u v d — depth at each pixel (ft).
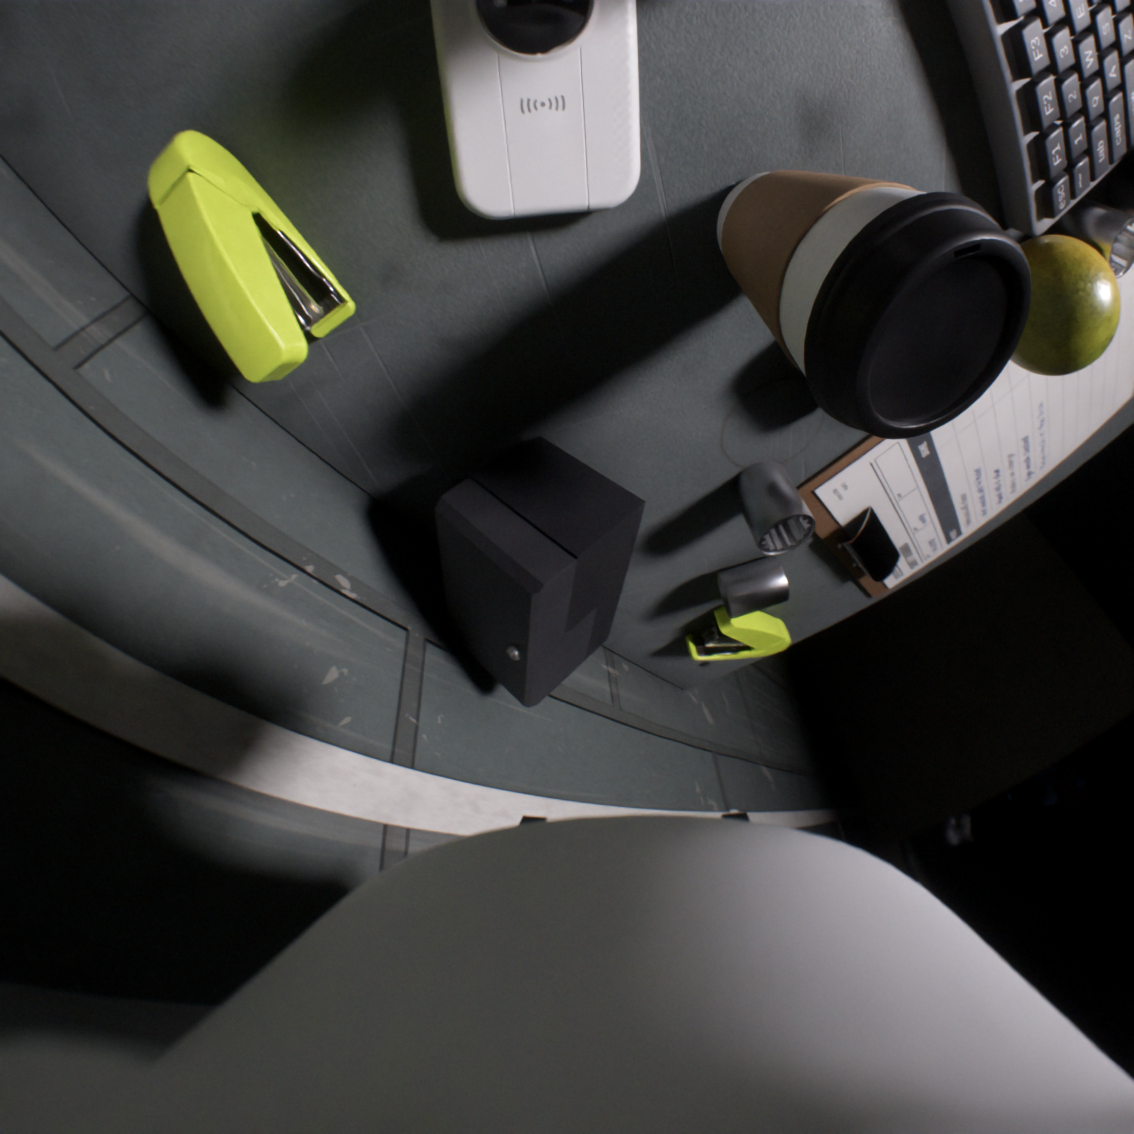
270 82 0.431
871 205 0.309
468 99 0.439
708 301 0.653
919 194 0.279
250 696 0.437
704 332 0.682
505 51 0.413
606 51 0.423
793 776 1.986
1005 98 0.433
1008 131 0.466
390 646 0.663
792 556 1.051
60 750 0.237
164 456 0.502
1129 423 0.986
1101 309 0.458
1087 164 0.464
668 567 1.011
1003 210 0.580
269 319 0.433
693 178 0.552
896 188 0.328
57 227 0.458
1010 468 0.965
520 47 0.413
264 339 0.432
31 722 0.229
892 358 0.311
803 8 0.431
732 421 0.785
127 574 0.389
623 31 0.411
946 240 0.251
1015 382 0.791
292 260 0.544
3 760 0.192
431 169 0.519
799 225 0.367
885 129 0.518
